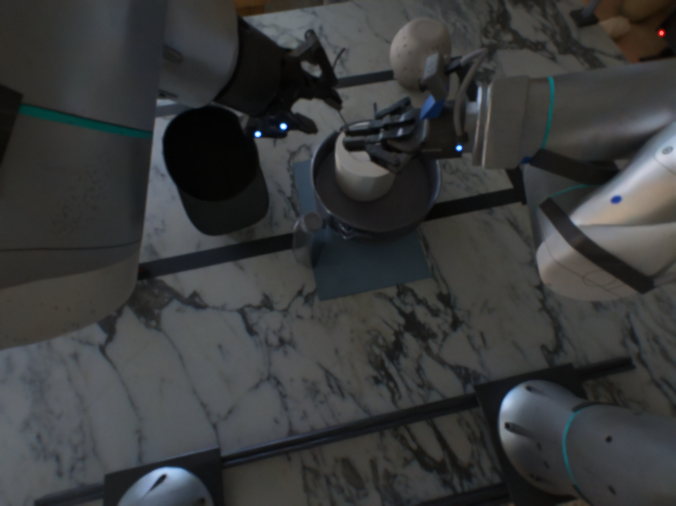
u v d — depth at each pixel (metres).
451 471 0.470
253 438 0.489
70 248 0.108
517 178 0.656
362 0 0.873
